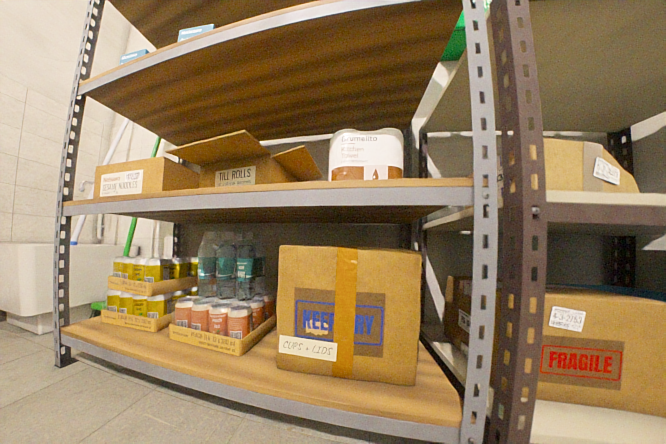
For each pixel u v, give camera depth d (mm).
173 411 358
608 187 272
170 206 357
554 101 442
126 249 737
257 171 376
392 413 269
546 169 279
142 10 521
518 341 235
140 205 375
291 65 426
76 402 342
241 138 303
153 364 365
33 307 545
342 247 345
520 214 240
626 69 332
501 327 266
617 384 257
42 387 365
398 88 483
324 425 353
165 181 446
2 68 607
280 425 349
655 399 243
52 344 531
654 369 244
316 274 345
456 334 477
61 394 355
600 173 271
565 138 571
